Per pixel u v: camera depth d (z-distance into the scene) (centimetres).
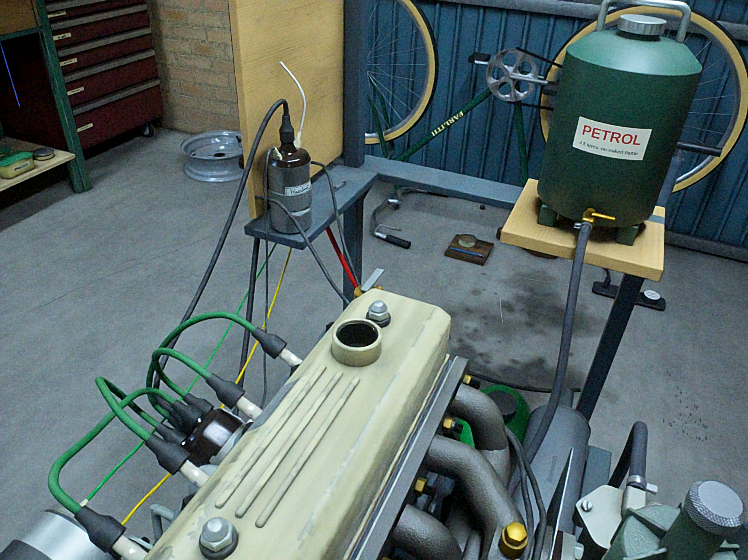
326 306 193.1
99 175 271.2
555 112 74.4
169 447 42.9
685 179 192.0
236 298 194.9
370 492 37.7
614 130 67.7
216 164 265.9
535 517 77.2
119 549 37.6
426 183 95.8
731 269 222.5
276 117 77.1
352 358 41.8
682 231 233.2
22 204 244.8
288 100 78.7
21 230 226.8
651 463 143.8
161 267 208.6
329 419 37.7
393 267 214.3
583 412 107.7
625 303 92.1
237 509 32.0
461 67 235.8
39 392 155.7
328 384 40.4
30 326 178.5
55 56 223.5
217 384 48.6
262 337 53.9
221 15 271.2
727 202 219.6
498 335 183.9
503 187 95.6
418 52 240.0
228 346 174.7
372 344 41.9
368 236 232.5
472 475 43.9
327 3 81.2
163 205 248.2
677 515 30.8
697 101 205.8
